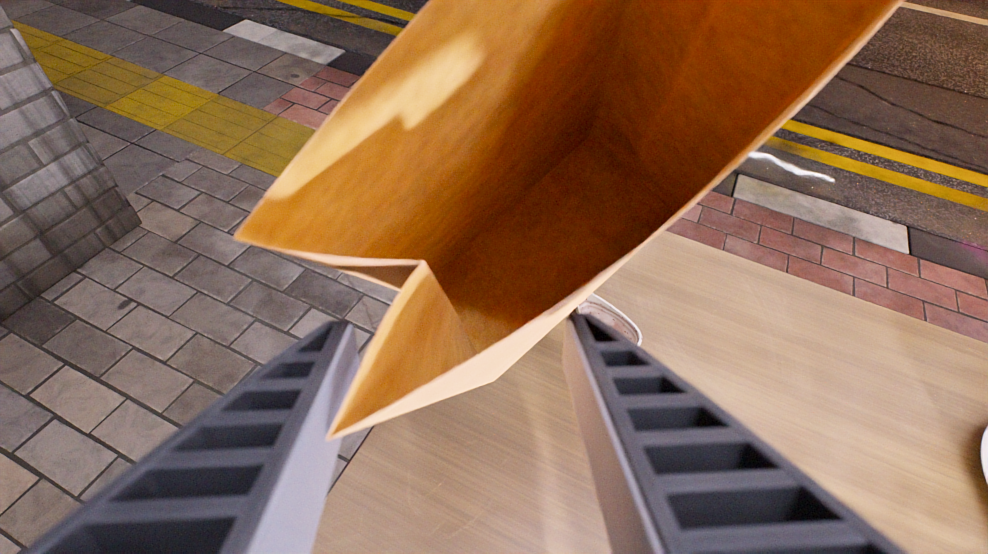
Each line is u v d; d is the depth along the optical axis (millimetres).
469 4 111
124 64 2170
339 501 392
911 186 1980
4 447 1125
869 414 472
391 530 381
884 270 1671
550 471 418
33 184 1272
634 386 96
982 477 439
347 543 373
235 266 1500
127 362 1276
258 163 1807
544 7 144
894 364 510
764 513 73
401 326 108
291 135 1932
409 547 375
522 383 468
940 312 1570
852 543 62
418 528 383
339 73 2244
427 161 158
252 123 1965
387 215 163
